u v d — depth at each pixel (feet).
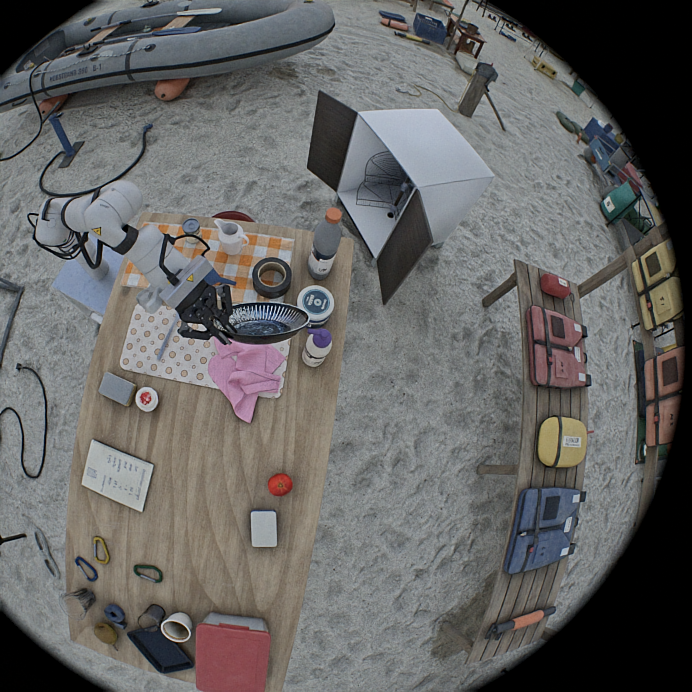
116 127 7.432
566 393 4.668
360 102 8.147
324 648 4.482
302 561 2.849
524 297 5.100
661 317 2.841
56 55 7.255
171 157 7.107
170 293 1.710
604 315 6.866
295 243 3.747
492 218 7.261
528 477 4.243
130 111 7.649
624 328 6.852
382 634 4.597
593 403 6.112
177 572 2.723
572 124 9.523
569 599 4.619
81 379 5.592
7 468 4.929
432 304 6.438
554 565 3.780
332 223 2.851
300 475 3.089
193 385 3.255
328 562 5.027
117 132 7.368
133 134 7.337
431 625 4.647
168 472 3.008
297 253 3.713
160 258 1.623
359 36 9.828
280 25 5.709
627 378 6.400
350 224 6.810
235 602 2.675
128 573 2.659
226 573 2.764
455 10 14.041
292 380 3.332
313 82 8.323
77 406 5.451
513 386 6.089
